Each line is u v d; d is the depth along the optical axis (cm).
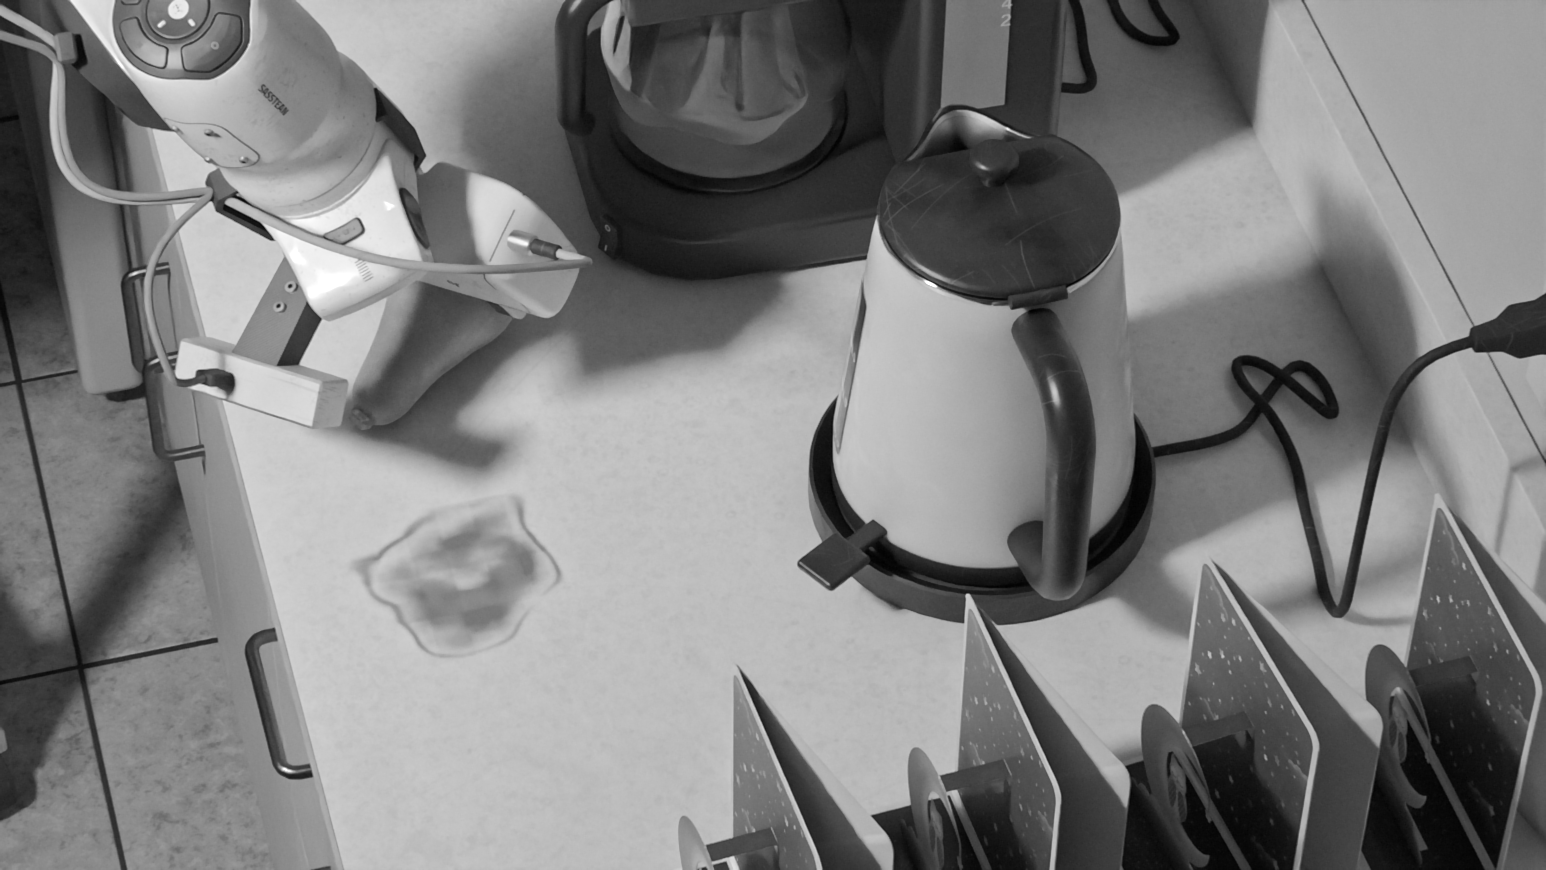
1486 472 222.0
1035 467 218.0
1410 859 214.2
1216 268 241.3
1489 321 209.1
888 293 214.0
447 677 221.4
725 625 223.9
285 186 215.3
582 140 241.7
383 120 217.6
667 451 231.8
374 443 232.0
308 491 229.7
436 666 221.9
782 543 227.6
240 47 206.7
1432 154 226.2
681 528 228.2
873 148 241.4
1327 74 237.4
